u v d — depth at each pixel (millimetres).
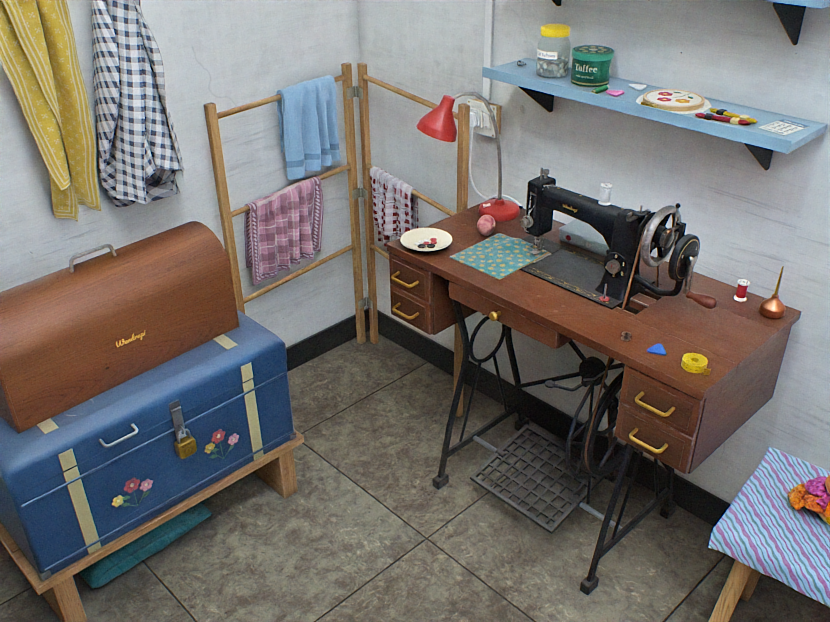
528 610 2061
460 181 2295
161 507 2082
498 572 2166
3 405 1820
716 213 1939
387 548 2242
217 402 2082
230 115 2412
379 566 2189
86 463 1872
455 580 2145
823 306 1831
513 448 2412
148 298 1959
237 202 2546
